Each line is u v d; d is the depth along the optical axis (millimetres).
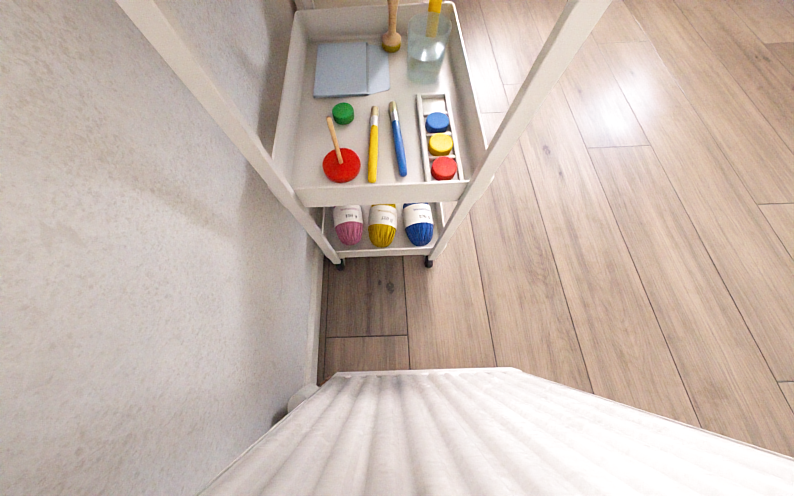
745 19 1155
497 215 832
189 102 277
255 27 435
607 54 1098
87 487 172
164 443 231
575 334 693
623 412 259
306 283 660
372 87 500
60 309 161
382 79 507
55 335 158
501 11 1233
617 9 1211
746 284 728
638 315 706
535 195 855
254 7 434
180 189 261
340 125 467
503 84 1051
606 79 1043
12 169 143
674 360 663
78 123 175
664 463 163
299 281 608
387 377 484
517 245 792
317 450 201
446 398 346
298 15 517
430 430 238
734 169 868
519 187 869
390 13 479
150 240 225
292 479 158
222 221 326
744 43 1097
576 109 989
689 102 984
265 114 461
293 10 638
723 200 827
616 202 836
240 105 379
